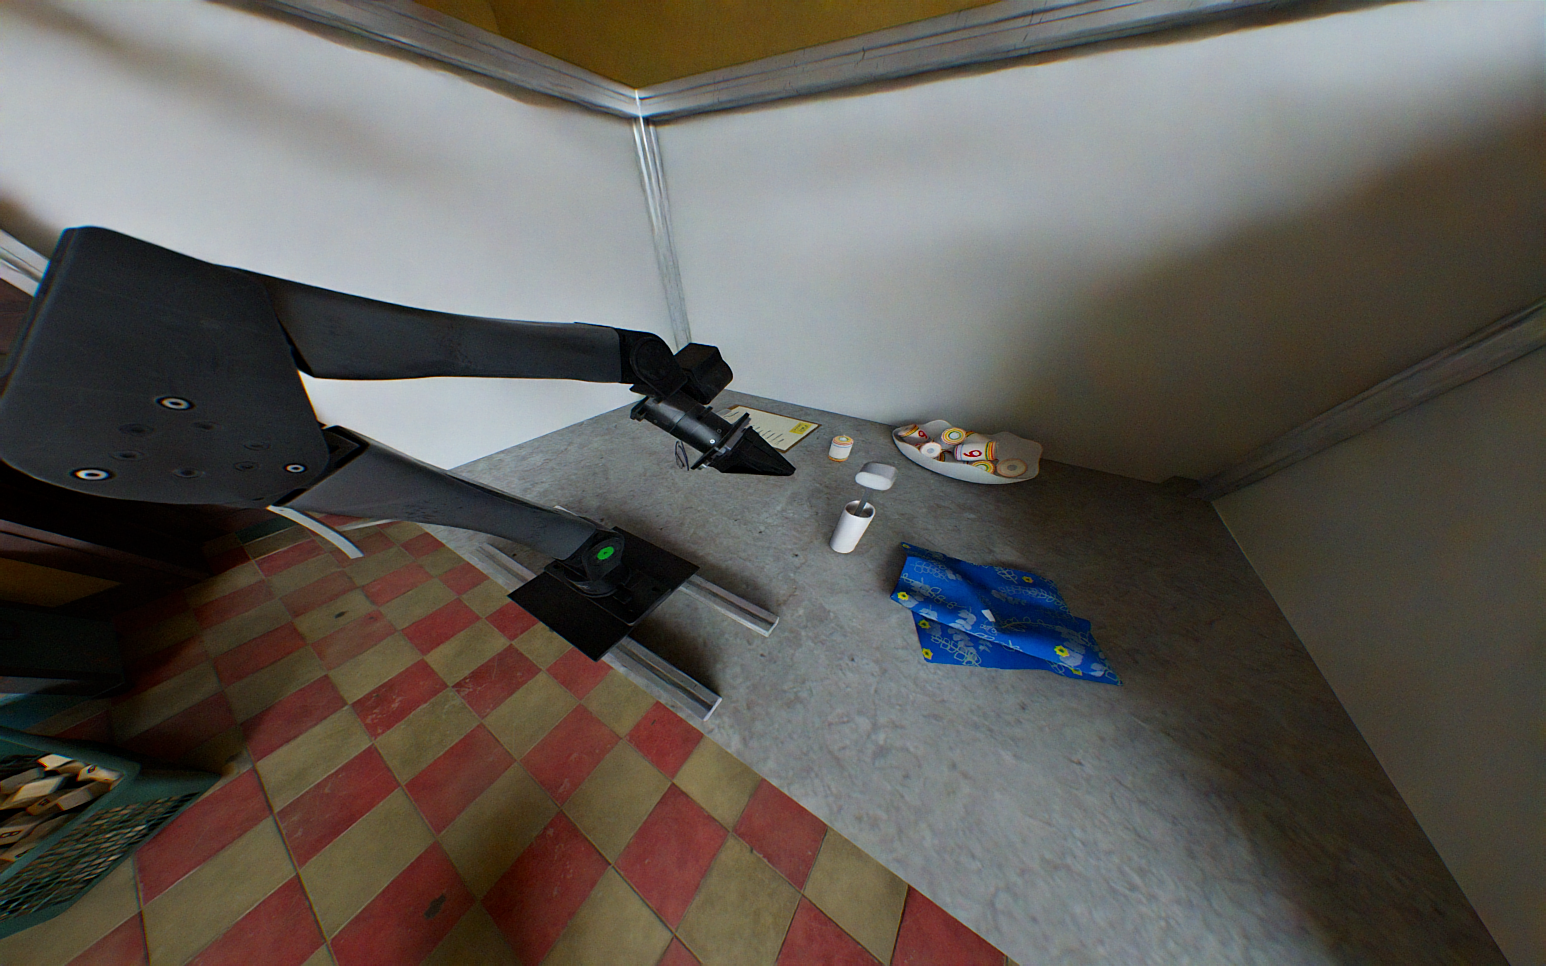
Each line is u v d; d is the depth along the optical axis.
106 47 0.311
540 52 0.502
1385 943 0.239
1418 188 0.367
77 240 0.094
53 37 0.294
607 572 0.384
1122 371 0.604
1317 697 0.372
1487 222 0.363
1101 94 0.416
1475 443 0.386
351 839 0.756
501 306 0.649
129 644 1.110
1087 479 0.721
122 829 0.702
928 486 0.692
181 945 0.639
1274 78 0.361
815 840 0.764
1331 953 0.235
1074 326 0.590
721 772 0.860
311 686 1.013
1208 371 0.551
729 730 0.339
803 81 0.508
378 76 0.426
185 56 0.337
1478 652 0.310
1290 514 0.519
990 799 0.299
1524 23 0.295
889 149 0.540
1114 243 0.499
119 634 1.115
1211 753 0.329
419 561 1.414
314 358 0.141
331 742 0.901
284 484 0.148
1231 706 0.363
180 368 0.115
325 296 0.136
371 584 1.316
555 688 1.017
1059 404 0.692
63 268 0.094
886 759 0.322
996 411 0.764
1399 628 0.359
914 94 0.487
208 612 1.209
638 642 0.413
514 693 1.005
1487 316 0.402
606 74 1.148
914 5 0.761
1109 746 0.332
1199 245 0.464
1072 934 0.241
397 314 0.155
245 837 0.756
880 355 0.798
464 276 0.585
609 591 0.420
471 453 0.740
